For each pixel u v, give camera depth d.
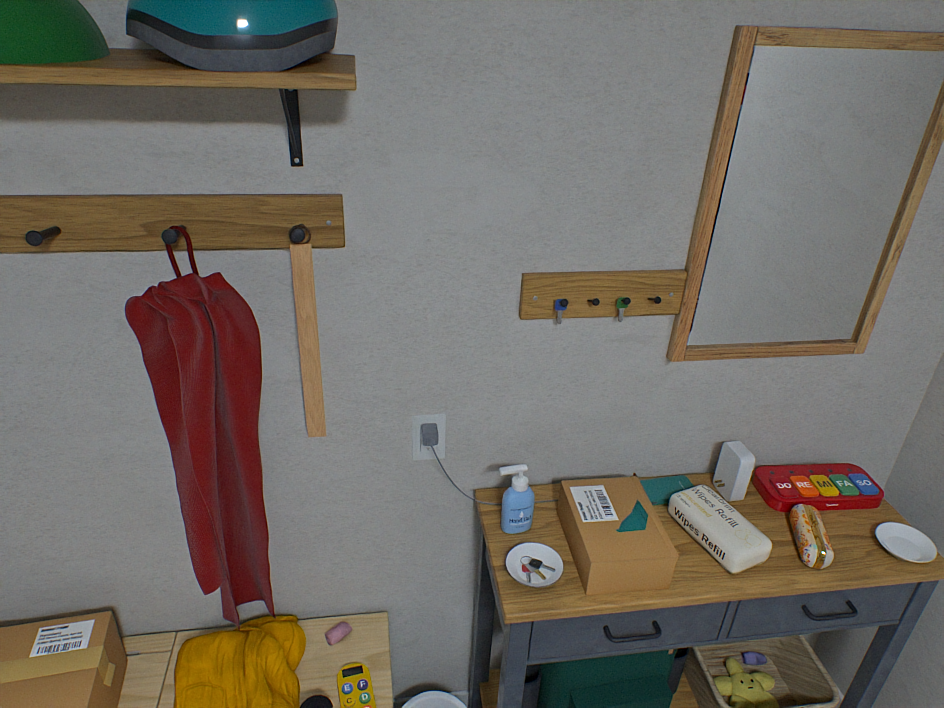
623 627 1.275
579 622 1.248
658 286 1.298
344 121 1.085
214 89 1.034
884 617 1.387
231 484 1.380
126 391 1.260
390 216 1.172
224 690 1.371
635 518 1.286
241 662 1.384
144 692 1.417
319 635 1.554
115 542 1.427
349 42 1.030
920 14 1.140
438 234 1.202
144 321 1.088
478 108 1.106
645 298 1.307
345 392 1.332
